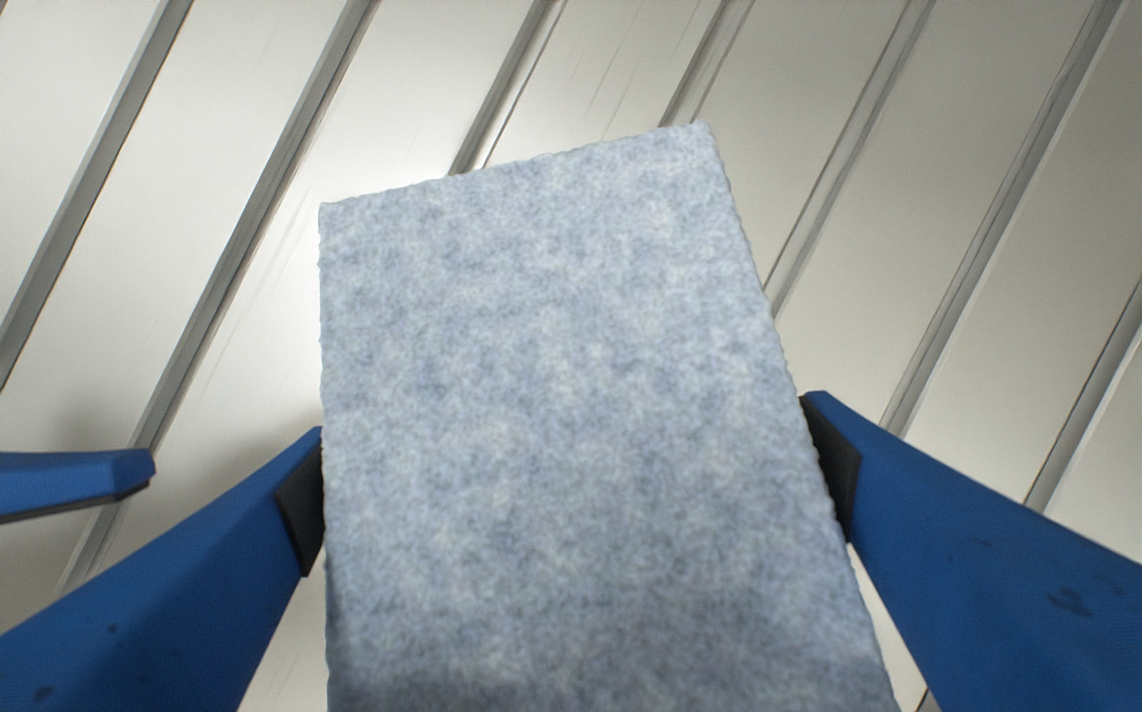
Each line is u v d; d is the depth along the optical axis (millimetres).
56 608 59
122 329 215
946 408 215
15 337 221
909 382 227
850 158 223
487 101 215
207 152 214
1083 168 214
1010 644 50
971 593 55
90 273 215
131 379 215
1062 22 214
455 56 214
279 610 79
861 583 216
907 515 66
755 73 214
